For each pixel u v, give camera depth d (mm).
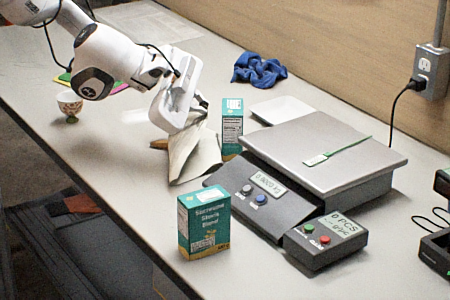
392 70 1858
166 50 1596
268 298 1330
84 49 1573
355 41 1939
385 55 1864
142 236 1488
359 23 1908
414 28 1761
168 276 1428
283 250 1453
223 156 1741
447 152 1784
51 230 2645
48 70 2195
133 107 1989
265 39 2260
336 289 1354
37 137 1860
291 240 1405
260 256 1436
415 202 1607
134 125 1900
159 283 1572
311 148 1603
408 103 1844
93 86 1626
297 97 2057
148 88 1621
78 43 1577
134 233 1509
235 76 2127
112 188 1640
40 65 2226
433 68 1680
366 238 1436
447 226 1531
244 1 2295
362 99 1978
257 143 1619
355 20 1917
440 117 1771
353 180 1495
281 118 1943
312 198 1496
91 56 1582
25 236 2612
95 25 1583
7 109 2009
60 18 1647
